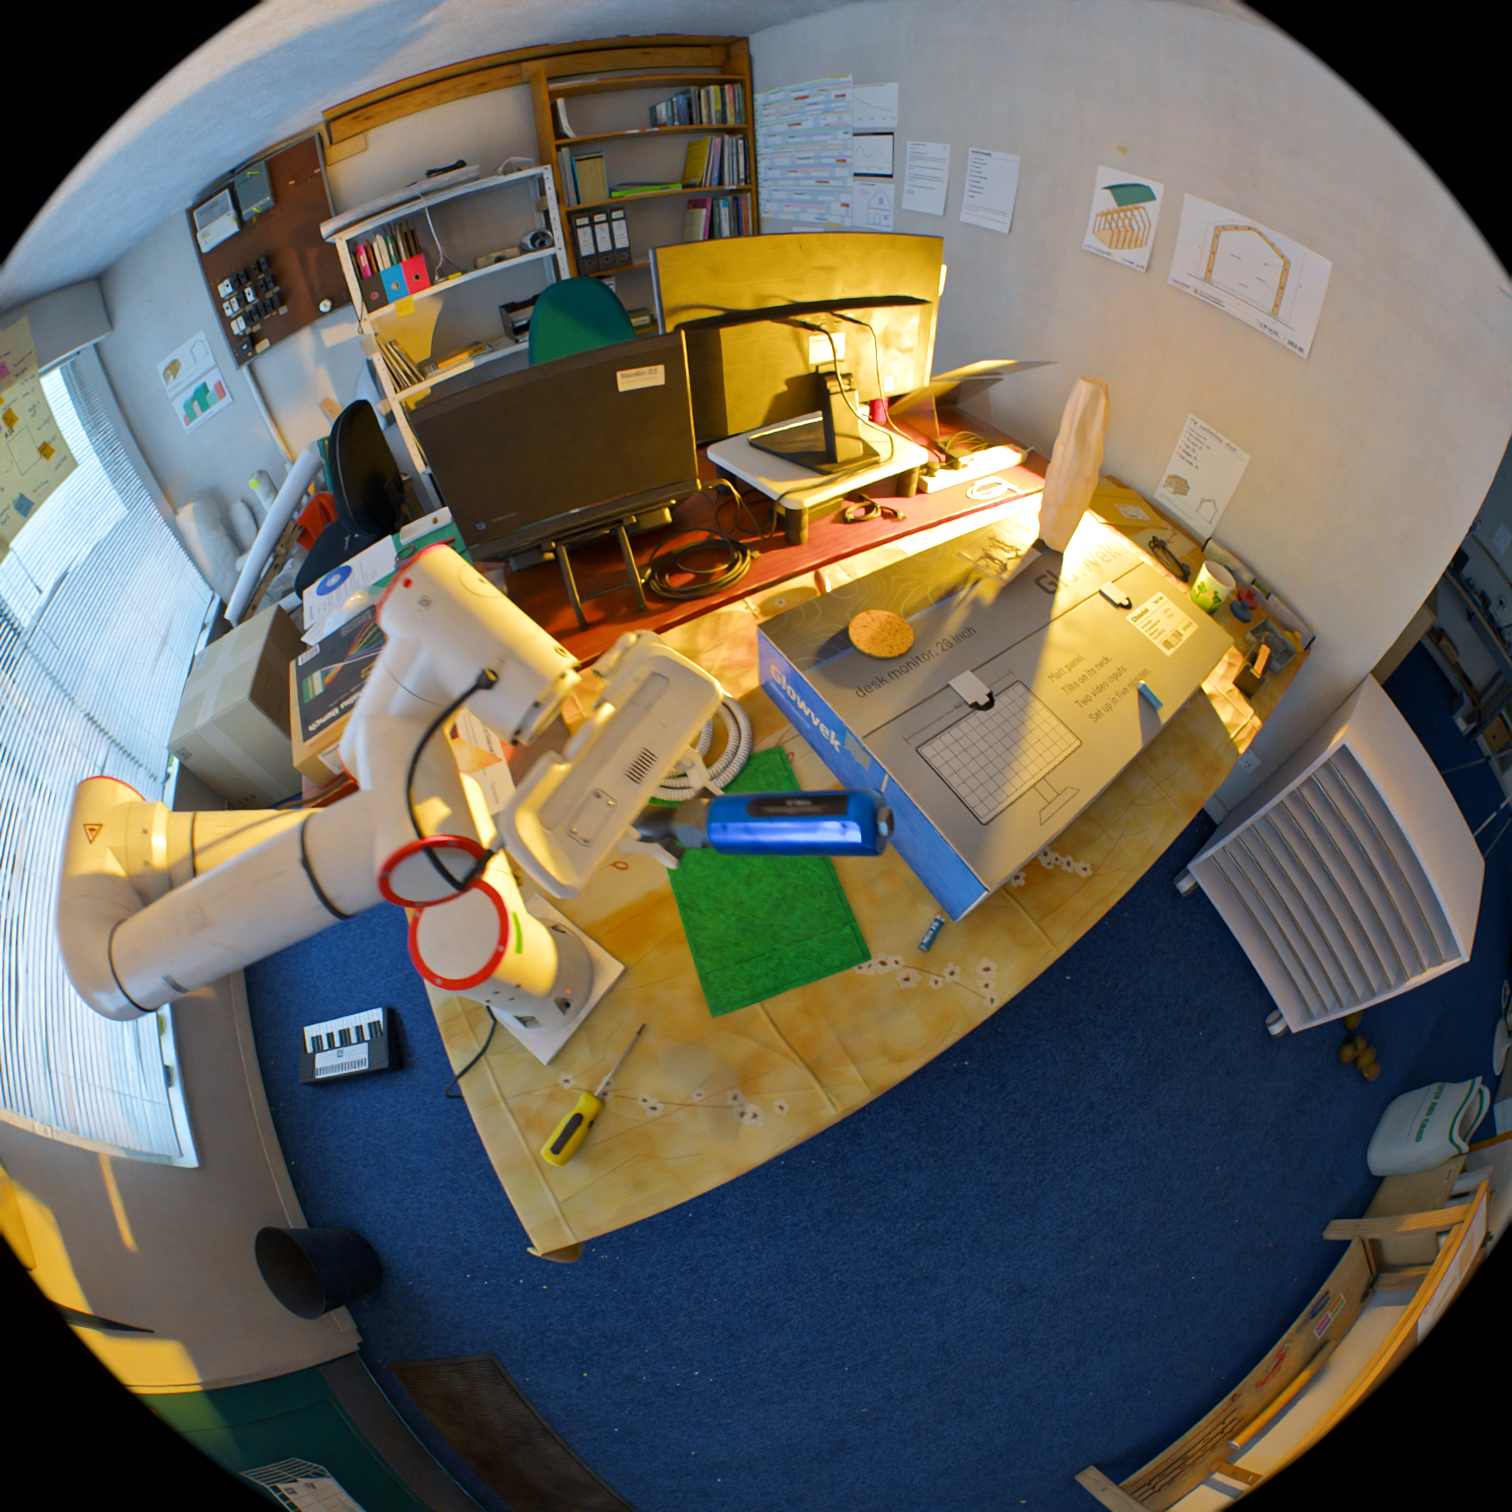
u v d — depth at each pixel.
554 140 1.195
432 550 0.332
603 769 0.373
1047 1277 0.816
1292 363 0.623
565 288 1.526
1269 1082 0.970
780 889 0.704
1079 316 1.094
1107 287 0.951
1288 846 0.947
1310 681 0.983
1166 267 0.757
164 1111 0.601
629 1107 0.560
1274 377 0.694
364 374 1.722
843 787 0.785
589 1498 0.387
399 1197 0.968
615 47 0.931
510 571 1.088
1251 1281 0.582
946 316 1.511
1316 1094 0.885
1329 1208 0.608
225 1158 0.736
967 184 1.040
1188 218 0.592
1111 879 0.678
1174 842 1.452
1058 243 0.972
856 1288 0.877
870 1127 1.116
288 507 1.747
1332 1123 0.799
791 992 0.634
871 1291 0.868
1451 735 1.540
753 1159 0.521
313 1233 0.723
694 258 0.650
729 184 1.693
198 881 0.254
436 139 1.031
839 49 0.834
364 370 1.716
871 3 0.550
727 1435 0.607
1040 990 1.263
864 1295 0.863
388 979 1.328
